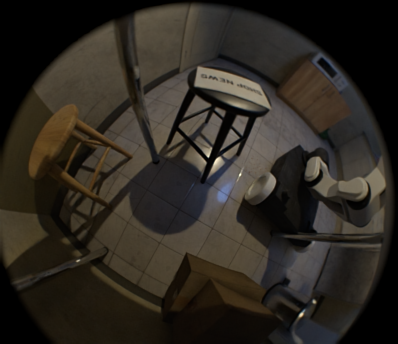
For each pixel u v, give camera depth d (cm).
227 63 95.1
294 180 58.5
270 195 53.9
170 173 65.8
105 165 60.9
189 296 37.3
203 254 63.4
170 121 69.7
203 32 34.1
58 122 17.1
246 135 51.5
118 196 60.4
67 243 41.4
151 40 24.5
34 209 27.4
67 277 25.1
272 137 81.0
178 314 34.7
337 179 100.6
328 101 44.5
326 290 53.2
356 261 32.8
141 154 64.7
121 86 45.5
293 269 71.0
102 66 21.9
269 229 70.7
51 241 30.7
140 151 64.9
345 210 24.8
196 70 25.3
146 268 58.3
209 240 64.7
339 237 23.7
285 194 48.1
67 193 54.5
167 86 73.9
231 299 28.3
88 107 36.8
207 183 68.1
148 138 41.3
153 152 52.6
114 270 55.1
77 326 10.7
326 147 104.7
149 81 61.3
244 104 25.2
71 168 50.4
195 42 46.2
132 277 56.3
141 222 60.9
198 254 63.1
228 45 67.1
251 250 67.4
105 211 58.4
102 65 21.3
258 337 21.0
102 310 25.3
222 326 20.6
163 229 62.1
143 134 38.4
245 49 64.1
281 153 80.3
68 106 17.8
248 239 67.9
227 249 65.5
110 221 58.3
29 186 20.8
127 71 13.0
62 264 21.7
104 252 51.5
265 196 52.9
